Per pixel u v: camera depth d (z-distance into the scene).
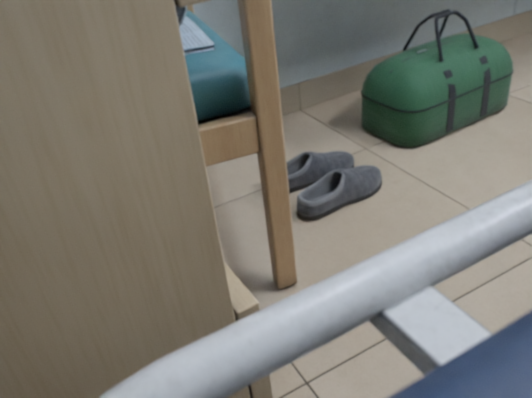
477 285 1.047
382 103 1.522
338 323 0.219
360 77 1.912
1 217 0.242
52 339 0.286
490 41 1.587
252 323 0.212
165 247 0.298
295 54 1.742
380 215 1.278
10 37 0.212
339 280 0.228
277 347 0.208
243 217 1.333
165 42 0.246
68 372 0.301
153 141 0.265
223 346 0.204
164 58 0.249
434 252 0.239
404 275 0.231
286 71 1.755
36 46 0.219
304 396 0.877
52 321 0.281
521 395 0.135
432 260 0.237
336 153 1.453
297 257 1.179
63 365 0.297
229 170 1.543
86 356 0.303
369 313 0.225
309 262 1.160
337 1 1.731
